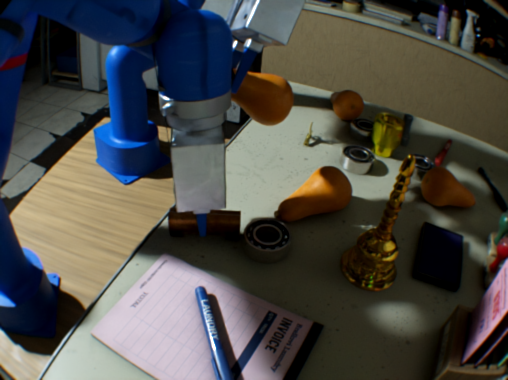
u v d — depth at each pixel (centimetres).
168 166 84.9
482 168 72.0
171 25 33.9
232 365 37.1
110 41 31.6
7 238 41.2
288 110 48.8
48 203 71.6
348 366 38.5
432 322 43.3
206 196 41.1
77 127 246.5
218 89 37.9
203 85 36.7
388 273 47.4
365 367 38.4
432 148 78.3
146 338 38.4
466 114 197.3
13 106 42.8
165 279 45.1
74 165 82.5
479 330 32.2
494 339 30.2
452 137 84.1
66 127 244.8
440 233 54.8
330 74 218.5
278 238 50.2
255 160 67.9
